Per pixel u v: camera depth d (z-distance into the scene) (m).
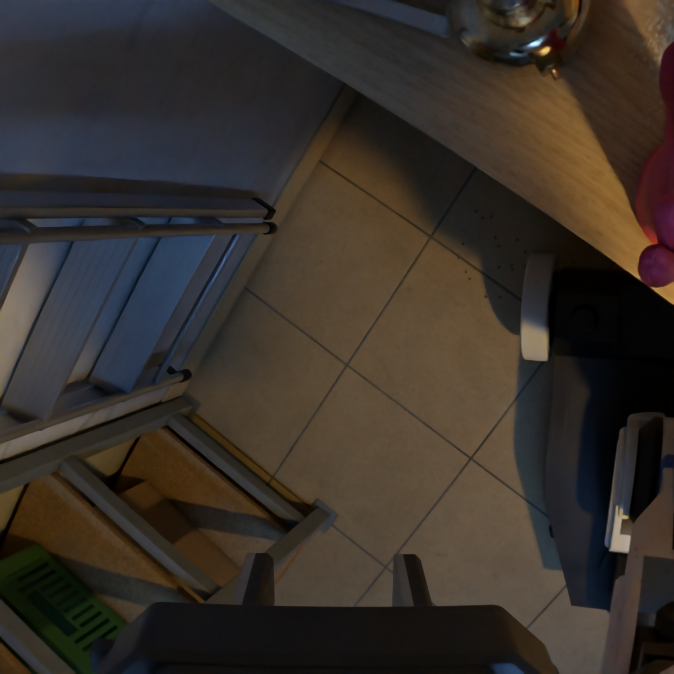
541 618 1.614
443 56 0.655
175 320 1.587
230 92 1.207
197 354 1.785
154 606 0.196
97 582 1.407
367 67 0.681
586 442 1.368
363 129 1.616
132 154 1.096
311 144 1.578
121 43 0.917
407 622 0.190
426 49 0.660
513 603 1.634
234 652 0.177
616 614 0.625
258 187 1.518
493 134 0.650
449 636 0.183
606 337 1.290
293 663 0.175
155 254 1.315
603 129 0.615
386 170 1.610
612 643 0.604
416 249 1.610
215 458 1.737
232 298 1.749
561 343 1.329
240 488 1.844
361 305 1.671
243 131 1.325
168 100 1.083
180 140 1.178
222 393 1.826
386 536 1.723
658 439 0.855
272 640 0.182
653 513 0.707
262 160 1.457
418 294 1.622
